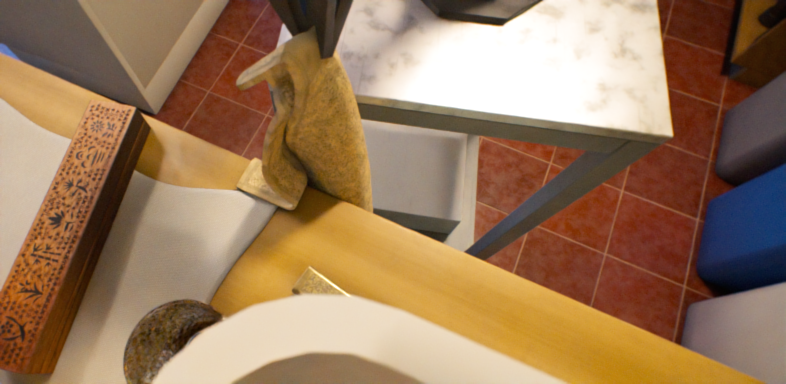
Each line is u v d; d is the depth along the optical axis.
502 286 0.324
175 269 0.330
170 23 1.334
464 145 1.025
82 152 0.330
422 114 0.473
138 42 1.230
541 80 0.460
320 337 0.098
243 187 0.349
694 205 1.311
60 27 1.141
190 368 0.096
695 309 1.173
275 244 0.337
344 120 0.270
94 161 0.328
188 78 1.490
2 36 1.347
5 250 0.337
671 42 1.523
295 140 0.291
